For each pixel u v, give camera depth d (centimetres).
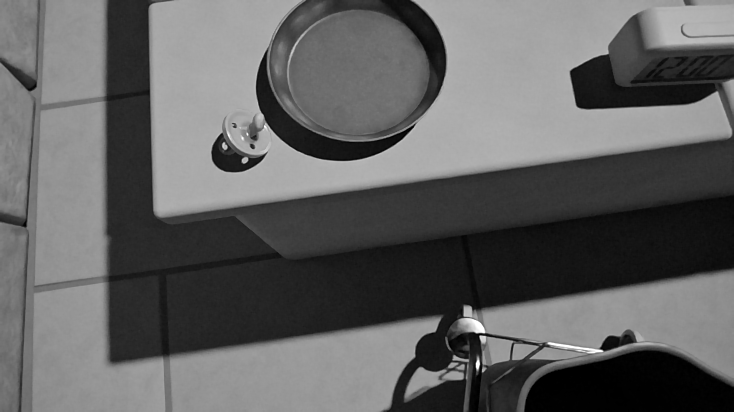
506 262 97.3
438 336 93.6
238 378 91.7
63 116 105.8
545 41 50.9
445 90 49.4
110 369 92.1
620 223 99.2
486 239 98.5
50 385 91.4
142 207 100.3
